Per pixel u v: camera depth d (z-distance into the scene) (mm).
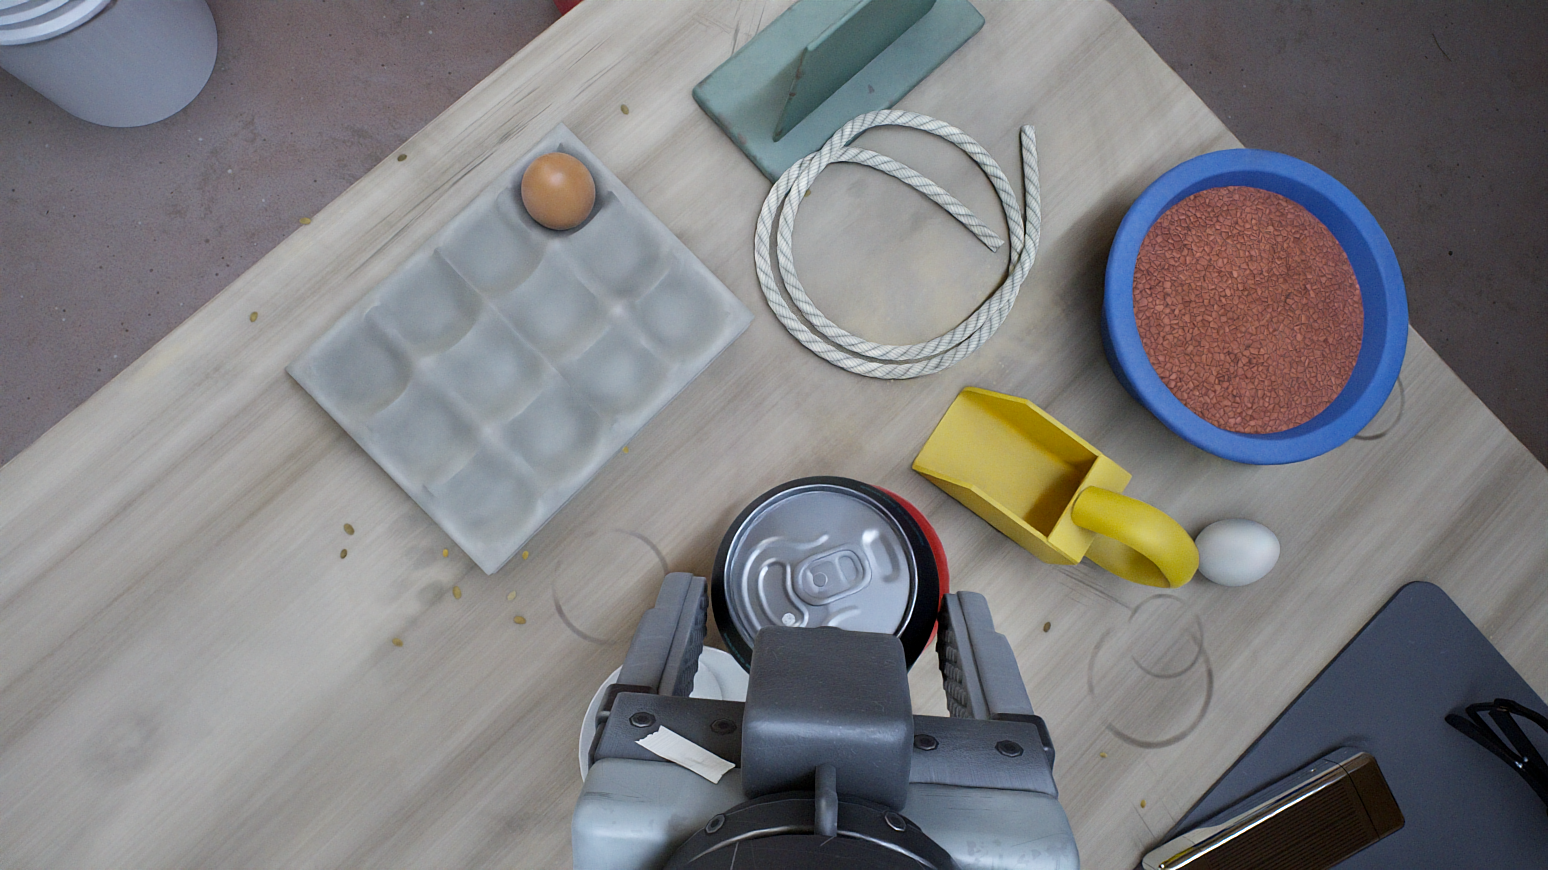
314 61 1411
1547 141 1635
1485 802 598
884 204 599
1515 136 1629
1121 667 585
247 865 518
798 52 590
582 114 583
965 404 587
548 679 546
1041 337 602
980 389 571
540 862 536
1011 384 596
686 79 593
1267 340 543
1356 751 573
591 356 554
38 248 1340
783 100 586
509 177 550
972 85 614
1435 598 609
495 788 537
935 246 600
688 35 596
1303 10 1609
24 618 519
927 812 146
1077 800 574
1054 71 622
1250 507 606
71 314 1336
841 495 235
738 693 507
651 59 592
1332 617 604
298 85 1405
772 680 149
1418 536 617
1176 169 542
